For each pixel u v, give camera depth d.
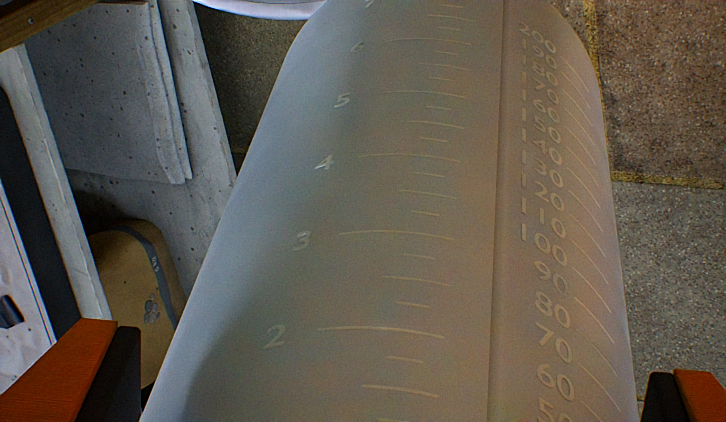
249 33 1.826
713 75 1.501
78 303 1.633
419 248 0.117
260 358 0.106
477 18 0.167
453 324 0.108
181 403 0.107
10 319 1.628
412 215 0.122
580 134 0.156
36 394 0.092
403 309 0.108
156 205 1.938
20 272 1.580
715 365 1.698
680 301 1.677
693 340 1.697
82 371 0.096
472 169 0.132
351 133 0.139
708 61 1.495
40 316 1.605
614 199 1.653
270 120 0.160
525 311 0.114
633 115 1.580
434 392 0.099
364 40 0.162
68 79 1.816
